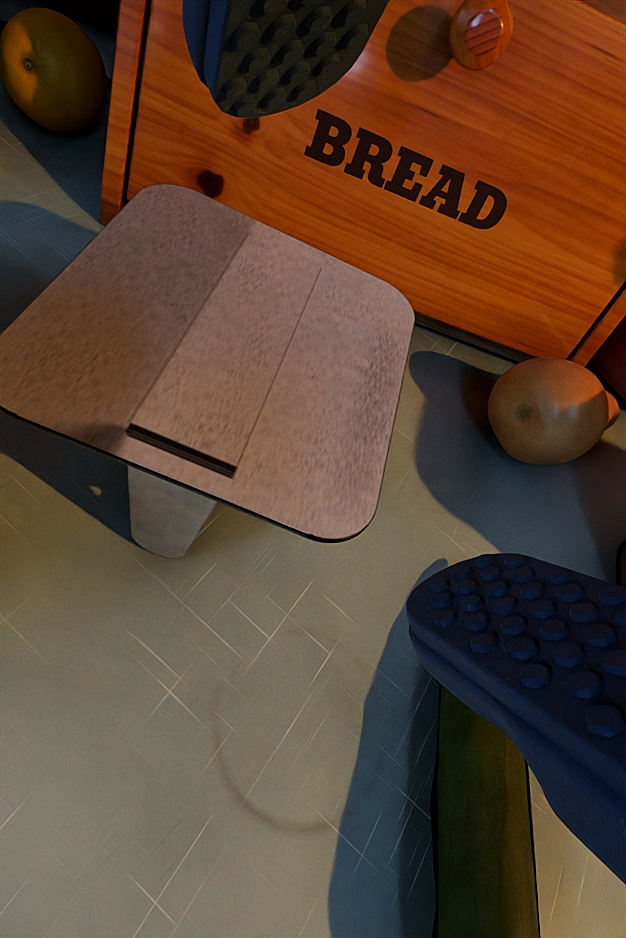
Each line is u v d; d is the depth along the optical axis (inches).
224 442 7.16
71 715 7.76
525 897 6.98
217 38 2.18
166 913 6.96
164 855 7.26
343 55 2.58
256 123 11.89
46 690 7.83
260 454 7.24
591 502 13.86
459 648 2.43
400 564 10.95
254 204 12.92
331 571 10.35
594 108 11.44
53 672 7.98
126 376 7.23
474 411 14.33
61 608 8.48
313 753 8.52
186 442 6.97
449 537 11.74
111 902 6.85
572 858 8.95
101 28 18.81
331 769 8.48
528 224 12.91
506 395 12.64
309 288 9.54
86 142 15.20
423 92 11.40
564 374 11.99
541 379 12.12
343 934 7.43
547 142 11.86
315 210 12.94
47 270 12.16
